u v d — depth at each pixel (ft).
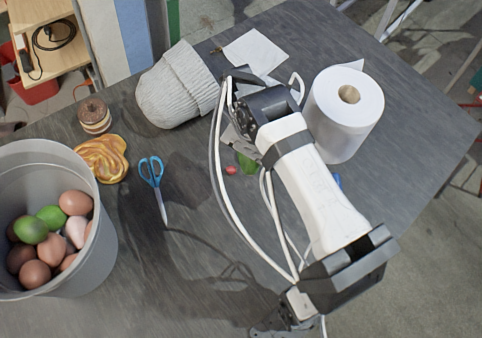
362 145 3.023
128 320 2.000
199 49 3.863
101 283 2.167
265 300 2.117
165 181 2.780
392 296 4.041
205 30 7.904
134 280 2.200
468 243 4.475
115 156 2.787
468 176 5.290
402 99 3.388
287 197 2.689
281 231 1.434
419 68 7.157
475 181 5.211
